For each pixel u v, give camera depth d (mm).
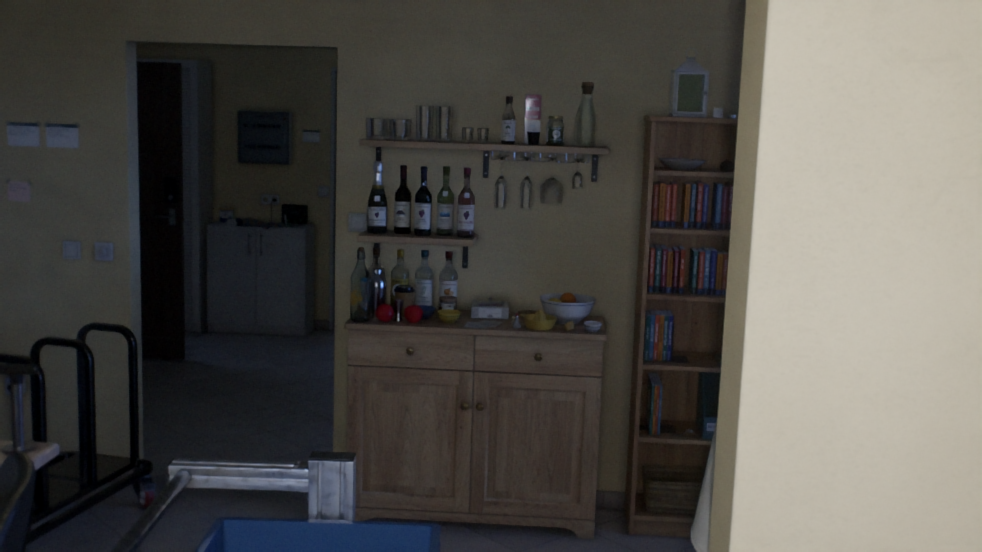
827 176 970
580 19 4680
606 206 4798
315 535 1928
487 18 4704
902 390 995
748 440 1011
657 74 4696
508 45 4716
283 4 4749
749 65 1032
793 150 968
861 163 966
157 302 7388
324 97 8296
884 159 964
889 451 1005
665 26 4663
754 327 995
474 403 4582
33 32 4836
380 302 4649
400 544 1930
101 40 4823
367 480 4669
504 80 4741
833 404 1001
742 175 1044
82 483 4582
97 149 4901
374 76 4773
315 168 8385
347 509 1946
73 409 5100
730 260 1093
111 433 5107
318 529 1926
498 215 4834
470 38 4722
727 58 4668
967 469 1003
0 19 4837
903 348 989
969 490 1006
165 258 7342
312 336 8343
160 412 6259
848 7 946
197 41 4797
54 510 4340
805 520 1020
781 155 969
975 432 997
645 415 4909
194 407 6379
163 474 5256
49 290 5017
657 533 4706
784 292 988
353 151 4830
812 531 1021
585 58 4705
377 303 4645
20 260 5004
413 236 4687
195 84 8005
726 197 4514
